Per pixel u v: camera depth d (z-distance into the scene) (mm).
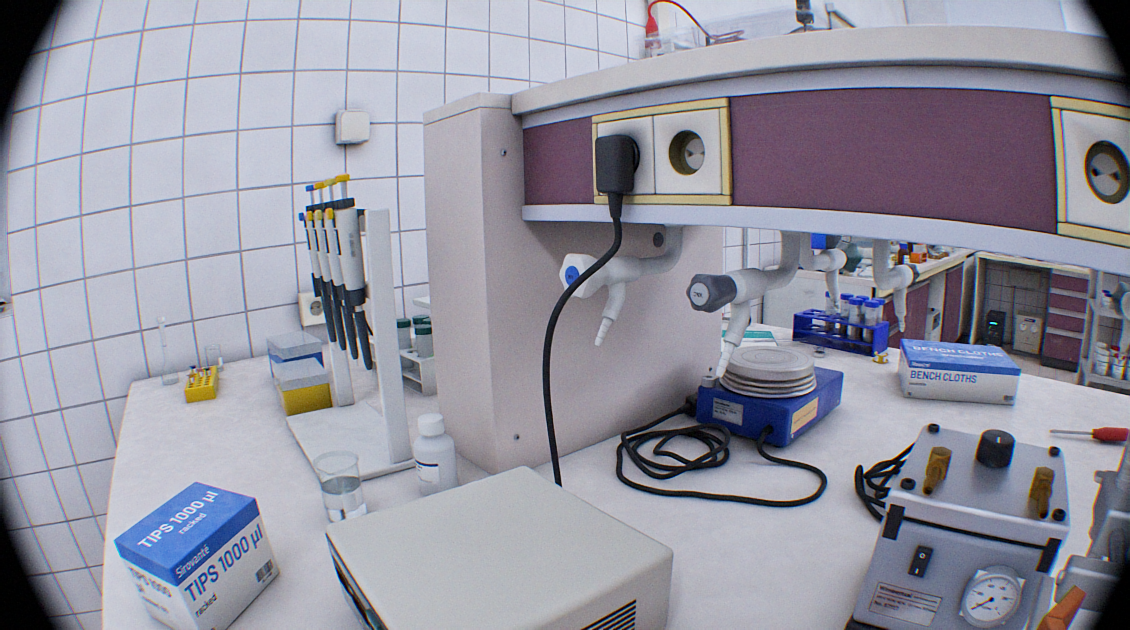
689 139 462
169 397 918
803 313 1275
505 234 627
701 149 456
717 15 2238
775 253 2753
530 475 492
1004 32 218
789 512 559
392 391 668
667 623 406
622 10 1856
